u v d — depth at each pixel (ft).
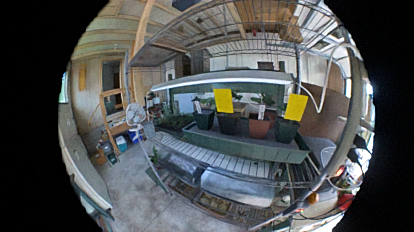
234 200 1.568
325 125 1.184
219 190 1.873
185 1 1.214
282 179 1.879
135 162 4.792
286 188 2.822
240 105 8.701
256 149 0.915
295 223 0.397
